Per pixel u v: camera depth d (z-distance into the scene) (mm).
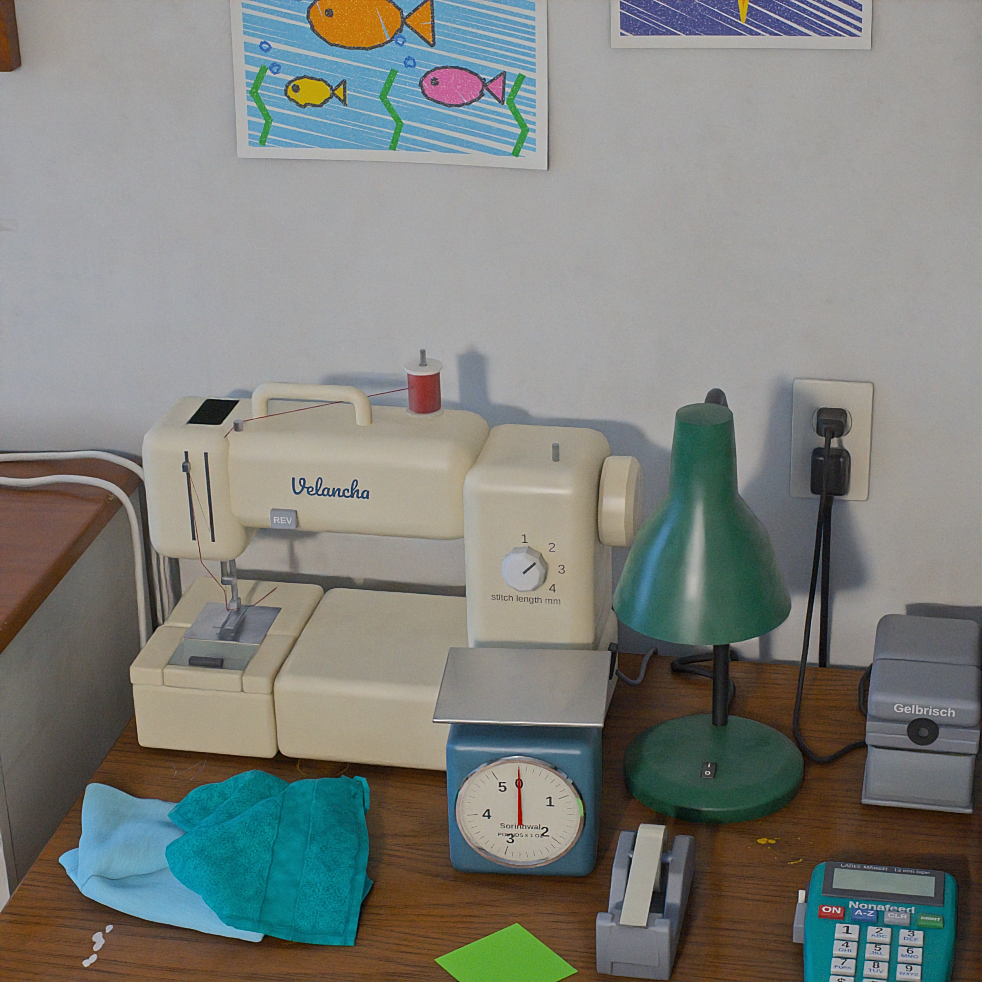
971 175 1891
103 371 2139
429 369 1879
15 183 2076
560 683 1763
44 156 2058
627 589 1699
